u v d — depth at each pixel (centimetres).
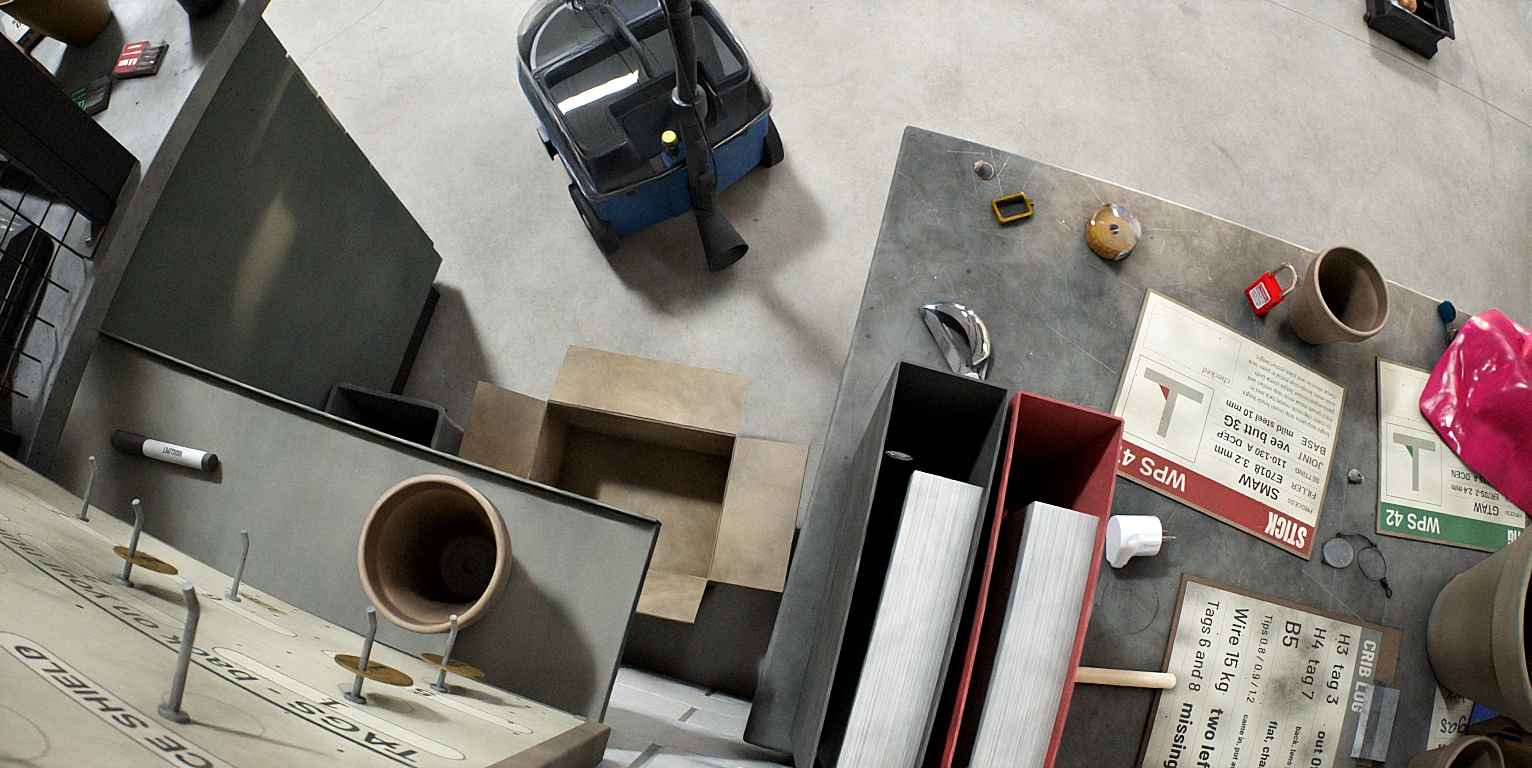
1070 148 183.6
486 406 142.2
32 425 71.5
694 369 153.2
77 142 70.1
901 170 96.0
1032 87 188.5
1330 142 185.5
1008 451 54.4
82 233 77.7
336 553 66.5
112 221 78.5
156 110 82.8
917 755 49.6
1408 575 81.0
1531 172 185.0
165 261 89.7
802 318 171.9
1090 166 182.2
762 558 137.3
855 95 187.6
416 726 36.6
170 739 20.9
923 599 52.6
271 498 67.9
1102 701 78.6
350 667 36.7
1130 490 85.0
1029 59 191.0
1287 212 179.2
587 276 175.2
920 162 96.4
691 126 135.6
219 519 67.3
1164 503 84.5
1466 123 189.2
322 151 116.8
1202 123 186.2
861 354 89.6
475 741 38.1
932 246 93.2
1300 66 192.6
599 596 65.6
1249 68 191.7
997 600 56.6
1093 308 90.9
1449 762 65.3
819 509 84.9
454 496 60.4
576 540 66.9
